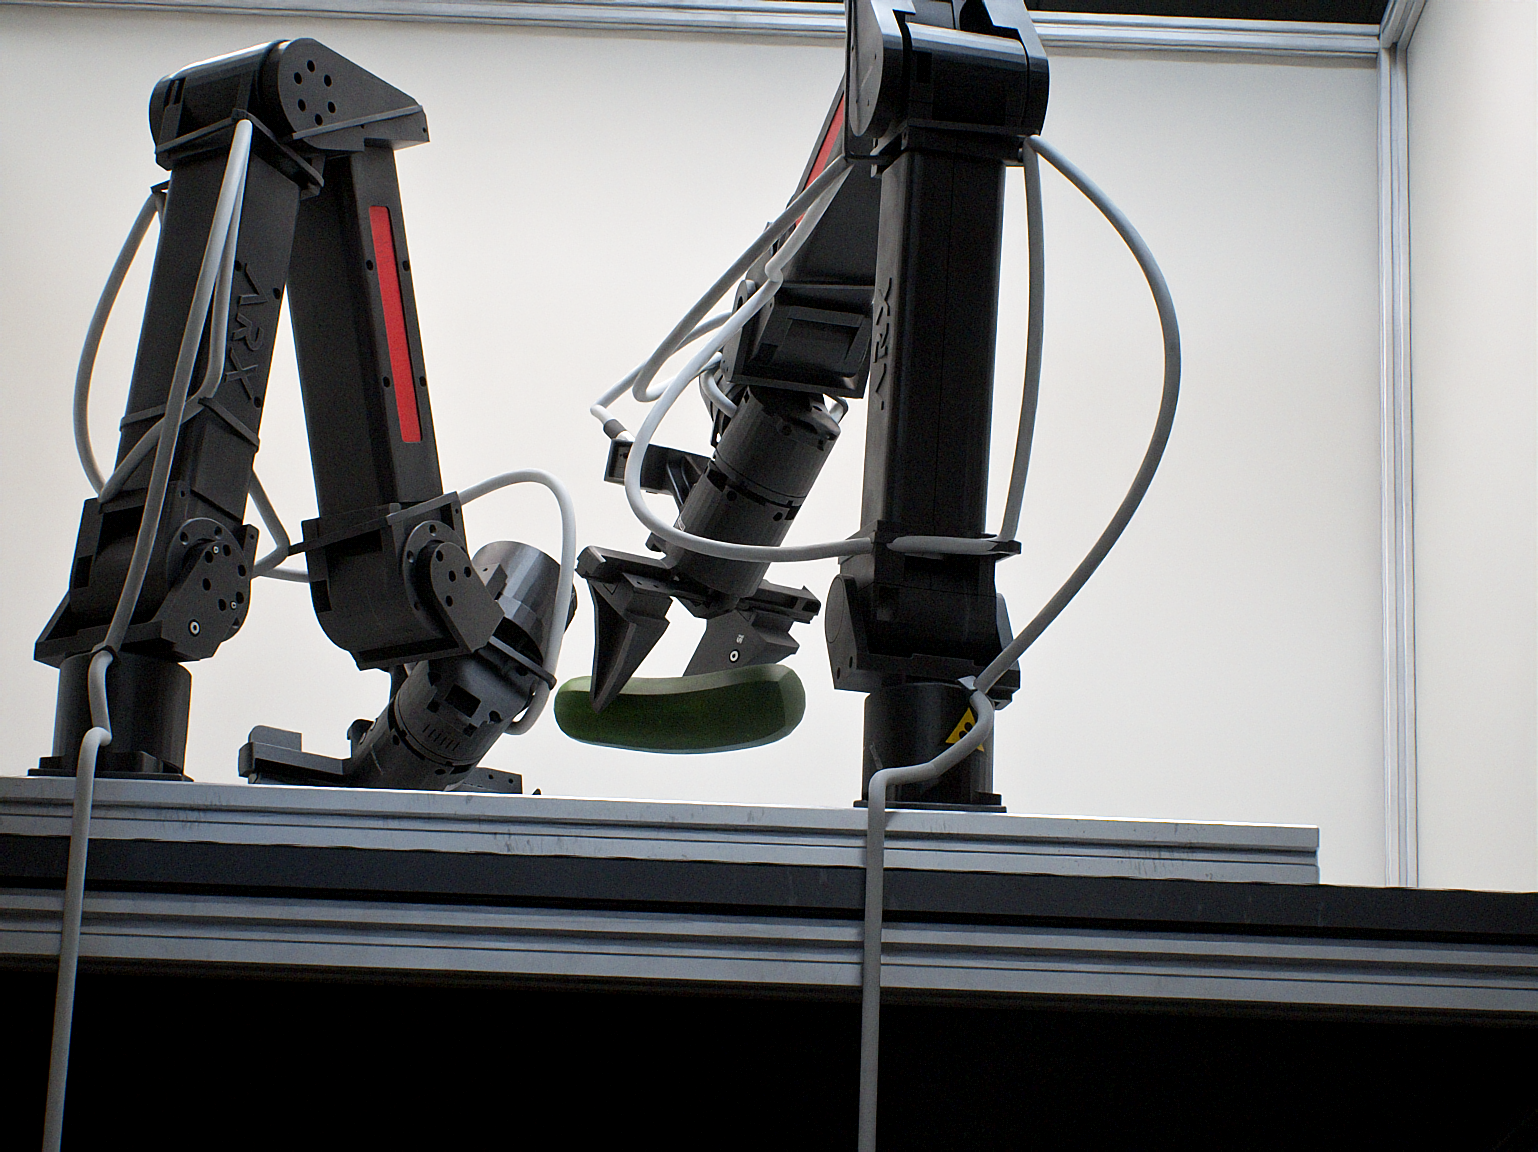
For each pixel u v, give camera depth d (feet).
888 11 6.454
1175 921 5.908
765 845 5.972
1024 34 6.506
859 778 9.272
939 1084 7.170
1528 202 8.139
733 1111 7.499
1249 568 9.443
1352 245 9.697
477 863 5.916
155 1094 7.544
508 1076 7.244
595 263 9.649
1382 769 9.300
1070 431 9.540
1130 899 5.916
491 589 6.878
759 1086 7.250
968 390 6.308
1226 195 9.731
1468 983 5.945
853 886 5.915
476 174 9.714
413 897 5.916
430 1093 7.433
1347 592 9.430
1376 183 9.748
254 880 5.902
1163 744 9.309
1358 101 9.813
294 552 6.724
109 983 6.585
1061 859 5.973
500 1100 7.476
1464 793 8.605
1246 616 9.407
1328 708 9.343
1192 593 9.422
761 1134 7.724
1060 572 9.432
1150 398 9.569
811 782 9.267
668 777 9.265
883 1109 7.425
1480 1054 6.743
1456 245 8.975
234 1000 6.681
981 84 6.388
